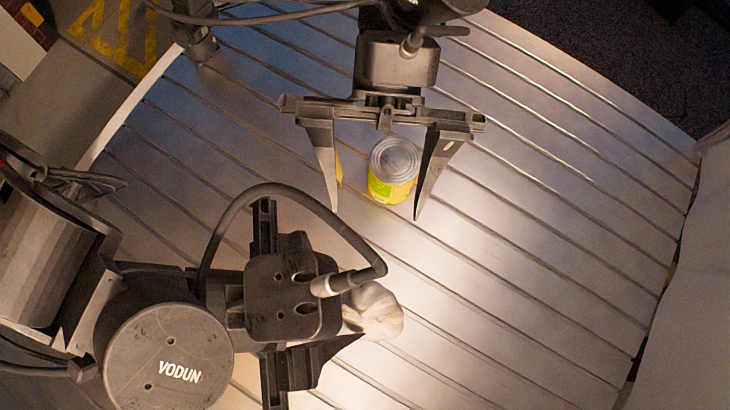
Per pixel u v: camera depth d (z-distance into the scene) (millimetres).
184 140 729
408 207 699
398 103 338
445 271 670
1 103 1723
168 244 688
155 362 165
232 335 253
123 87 1736
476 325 646
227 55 780
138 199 697
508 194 707
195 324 176
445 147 333
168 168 714
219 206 695
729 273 512
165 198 711
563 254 678
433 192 706
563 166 736
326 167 343
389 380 621
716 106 1764
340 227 186
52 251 180
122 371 156
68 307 198
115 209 691
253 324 218
